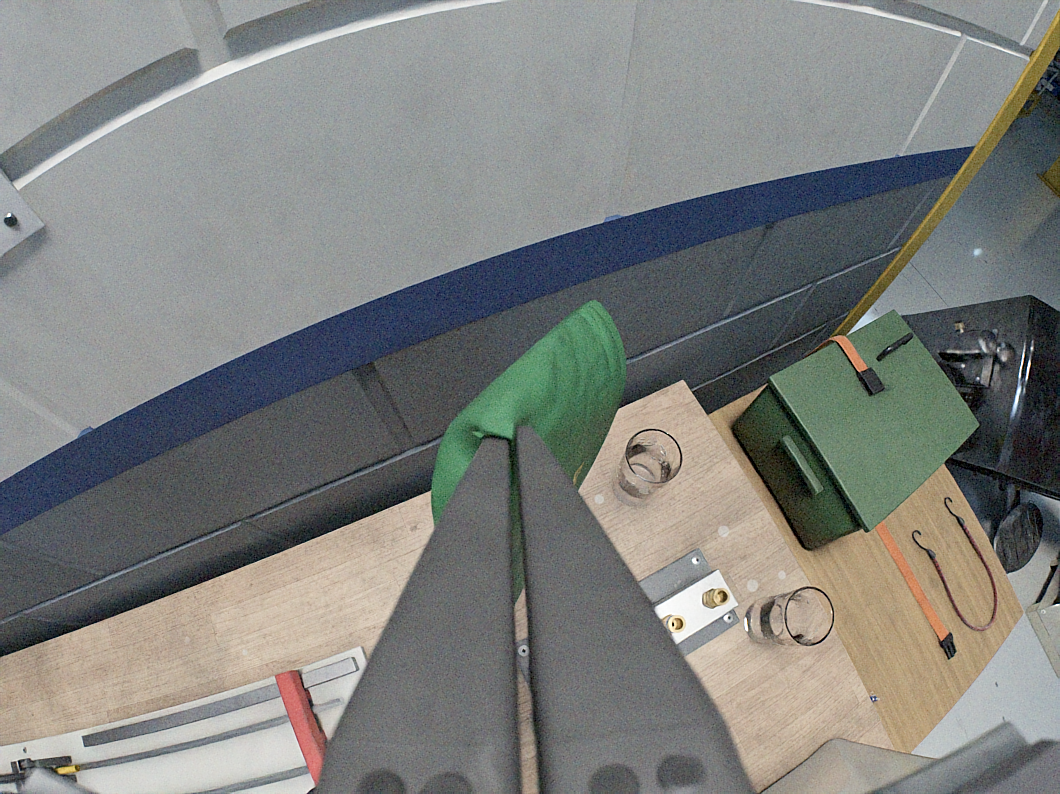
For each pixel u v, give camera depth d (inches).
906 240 25.29
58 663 16.10
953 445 22.84
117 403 9.42
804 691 16.78
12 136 3.96
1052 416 31.81
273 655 17.71
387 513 20.97
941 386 24.86
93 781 13.13
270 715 16.05
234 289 8.89
